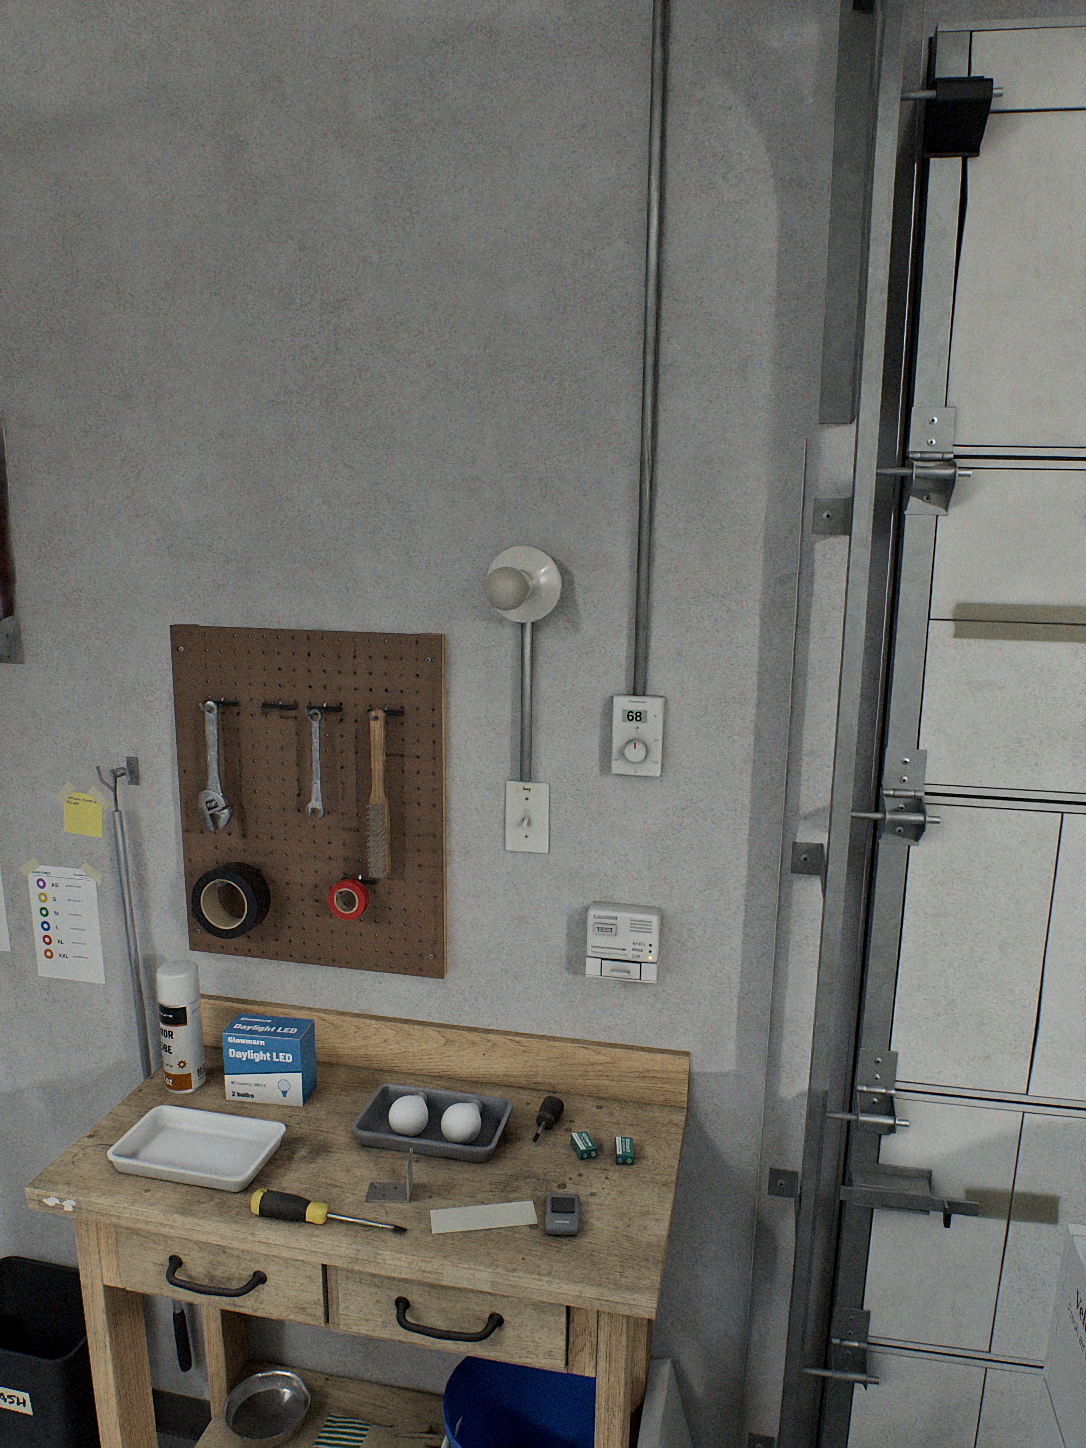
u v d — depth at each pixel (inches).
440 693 61.98
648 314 55.60
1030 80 48.63
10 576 67.46
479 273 57.72
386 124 57.14
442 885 64.42
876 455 50.93
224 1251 54.53
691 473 57.52
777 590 57.81
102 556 65.92
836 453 55.76
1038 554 52.85
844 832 54.72
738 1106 64.36
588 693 61.17
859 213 53.09
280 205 59.23
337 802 64.78
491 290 57.77
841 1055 62.34
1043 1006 57.22
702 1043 64.02
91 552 66.03
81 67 60.00
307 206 58.93
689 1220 66.63
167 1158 57.75
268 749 65.04
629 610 59.72
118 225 61.43
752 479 56.92
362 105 57.19
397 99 56.75
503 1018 66.48
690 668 59.65
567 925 64.31
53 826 70.70
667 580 58.94
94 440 64.48
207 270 60.86
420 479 60.71
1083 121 48.73
